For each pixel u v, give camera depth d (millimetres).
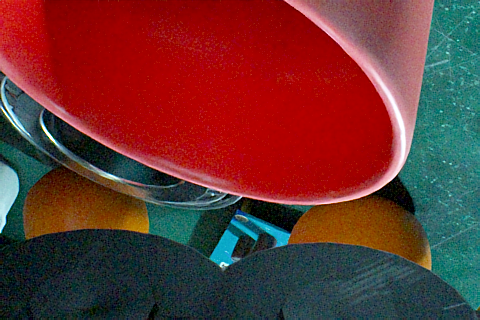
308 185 261
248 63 284
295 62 282
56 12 261
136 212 528
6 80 446
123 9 276
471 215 459
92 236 68
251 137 274
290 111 274
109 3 273
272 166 268
